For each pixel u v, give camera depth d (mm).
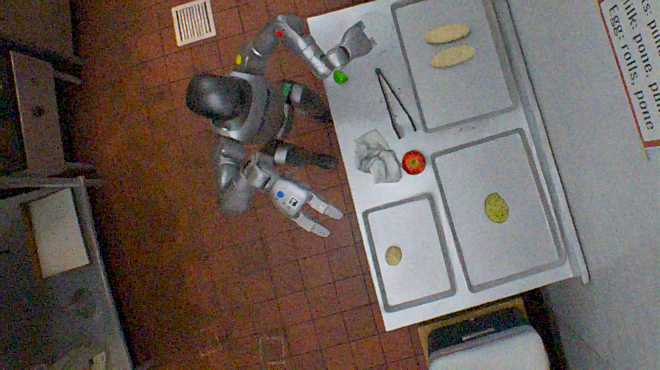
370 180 1538
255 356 2328
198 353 2325
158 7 2527
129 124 2455
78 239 2077
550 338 2263
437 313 1493
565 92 1215
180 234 2394
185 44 2504
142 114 2461
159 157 2437
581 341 1687
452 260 1511
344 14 1599
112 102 2468
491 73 1578
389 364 2330
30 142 1905
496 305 1979
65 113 2459
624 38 842
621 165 1001
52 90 2145
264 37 1273
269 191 1114
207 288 2365
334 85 1572
